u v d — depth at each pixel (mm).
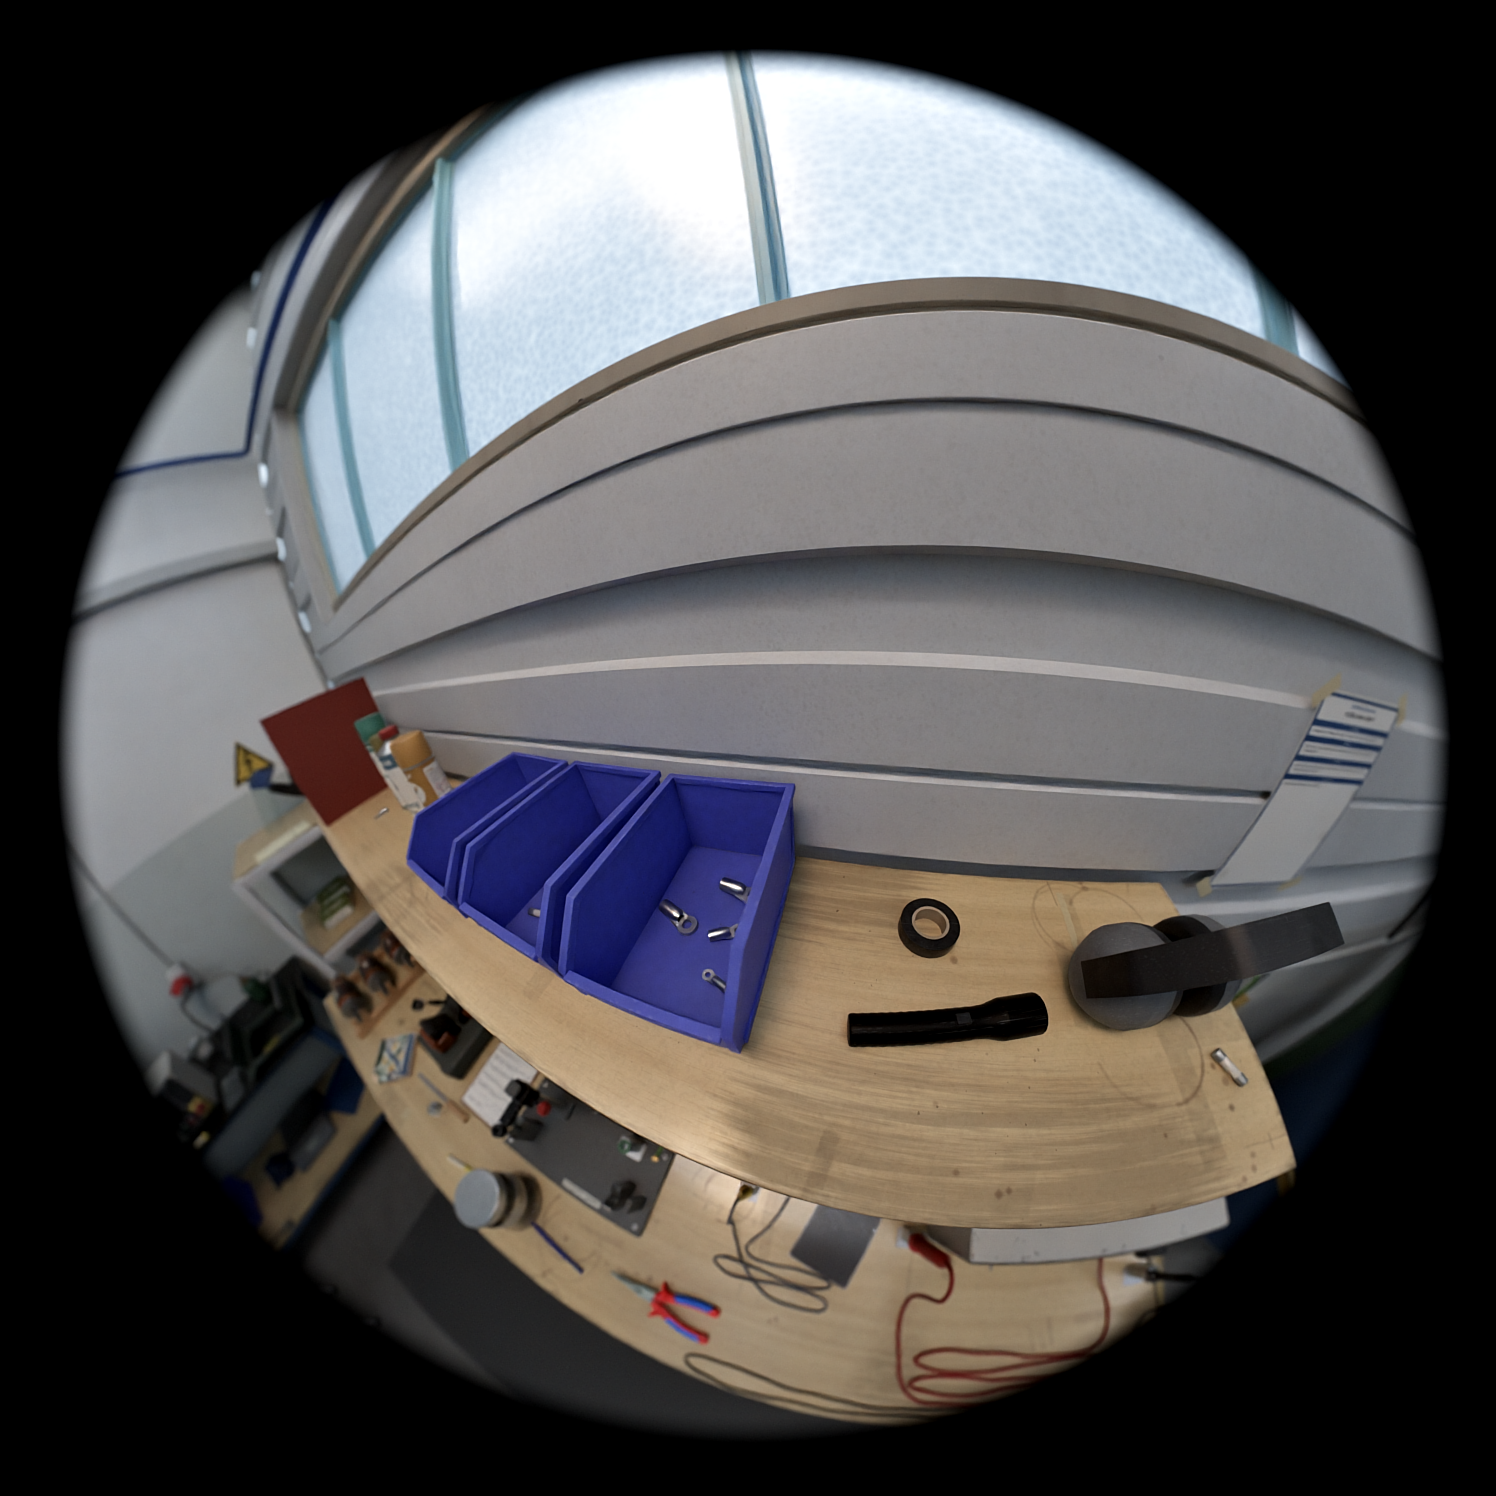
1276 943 65
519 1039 219
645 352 210
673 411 209
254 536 505
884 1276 207
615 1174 369
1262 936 72
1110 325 83
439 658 509
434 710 577
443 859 380
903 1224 276
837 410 184
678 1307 180
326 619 660
